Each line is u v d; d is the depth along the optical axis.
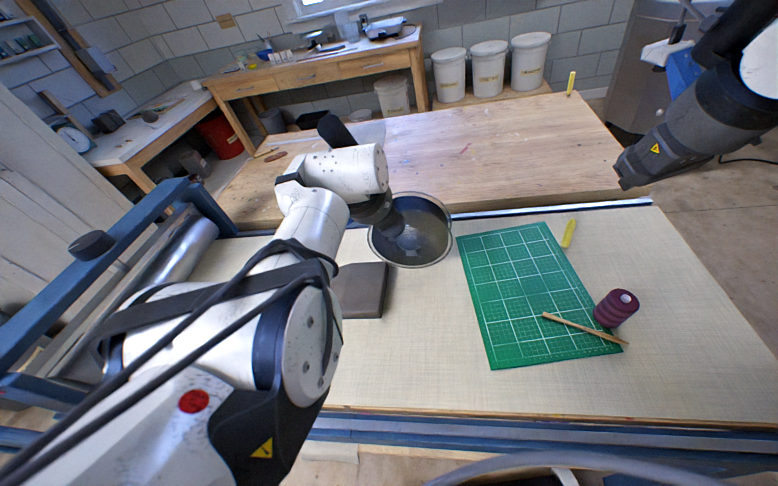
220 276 0.869
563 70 2.763
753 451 0.418
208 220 0.921
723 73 0.282
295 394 0.165
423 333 0.628
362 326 0.667
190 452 0.130
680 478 0.080
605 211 0.770
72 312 1.745
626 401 0.482
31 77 2.004
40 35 2.029
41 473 0.109
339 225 0.316
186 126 2.392
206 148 3.375
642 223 0.722
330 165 0.370
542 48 2.369
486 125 1.202
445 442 0.499
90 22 2.355
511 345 0.574
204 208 0.916
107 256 0.655
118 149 1.982
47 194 1.674
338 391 0.577
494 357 0.564
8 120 1.545
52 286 0.606
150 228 2.210
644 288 0.607
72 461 0.113
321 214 0.301
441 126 1.268
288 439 0.162
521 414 0.498
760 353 0.493
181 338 0.169
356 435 0.530
